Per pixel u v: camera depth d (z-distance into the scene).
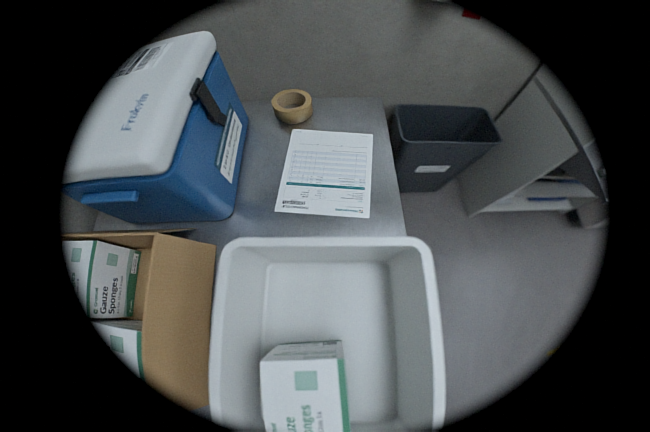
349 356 0.419
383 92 1.000
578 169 0.709
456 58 0.814
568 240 1.408
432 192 1.540
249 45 0.750
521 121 0.961
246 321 0.369
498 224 1.453
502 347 1.161
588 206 1.289
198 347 0.385
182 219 0.503
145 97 0.305
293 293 0.464
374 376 0.404
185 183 0.358
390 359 0.416
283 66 0.851
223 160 0.482
